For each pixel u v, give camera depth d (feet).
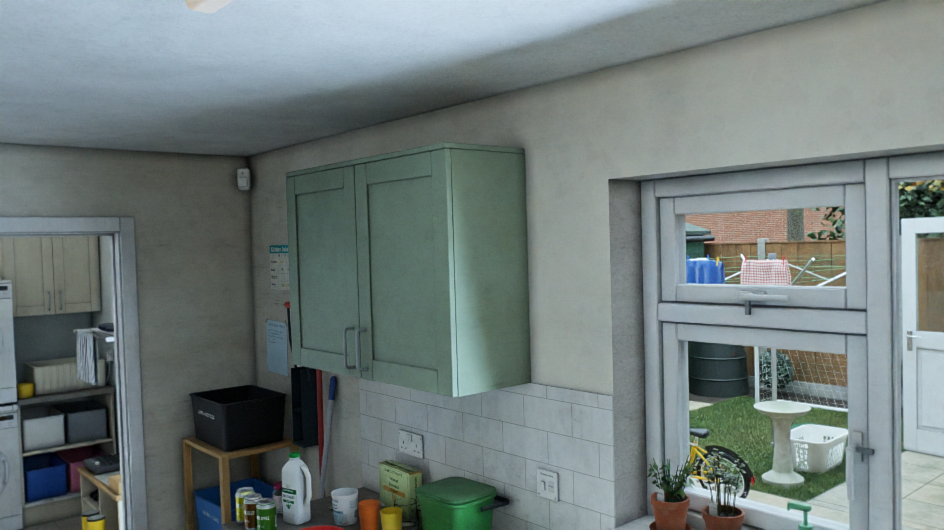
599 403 7.110
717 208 6.702
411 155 7.471
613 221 7.001
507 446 8.084
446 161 7.079
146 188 11.504
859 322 5.777
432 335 7.377
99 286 19.244
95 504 16.587
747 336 6.537
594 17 5.314
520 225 7.694
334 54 6.119
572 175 7.272
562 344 7.461
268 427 11.249
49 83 6.812
